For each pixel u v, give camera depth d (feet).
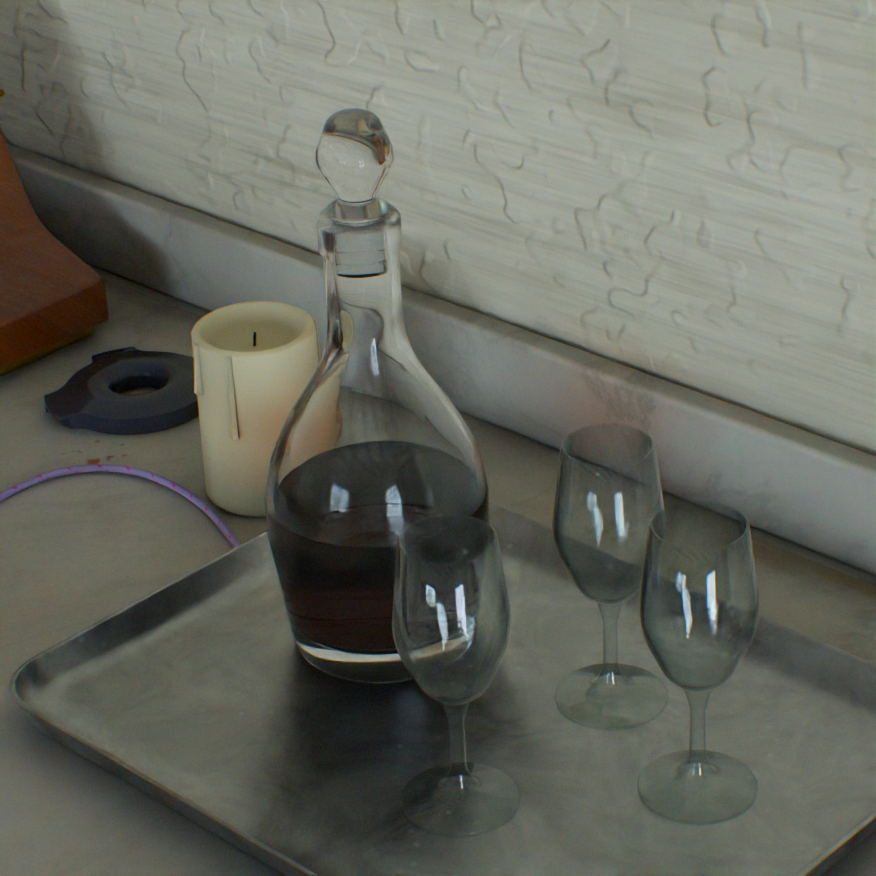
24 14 5.314
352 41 4.612
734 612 3.918
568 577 4.121
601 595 4.071
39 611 4.138
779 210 4.042
